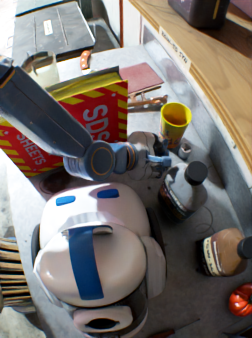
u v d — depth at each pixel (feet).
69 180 2.101
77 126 1.158
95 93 1.495
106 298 0.862
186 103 2.343
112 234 1.162
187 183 1.396
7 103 0.879
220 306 1.580
